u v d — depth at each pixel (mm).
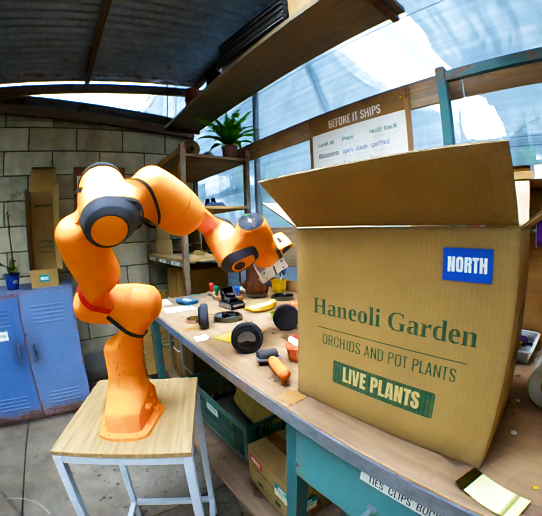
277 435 1113
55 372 1761
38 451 1374
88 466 1337
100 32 1354
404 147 1122
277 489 895
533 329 744
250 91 1732
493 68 736
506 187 270
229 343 953
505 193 277
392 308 452
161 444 657
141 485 1257
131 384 741
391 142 1167
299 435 569
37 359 1685
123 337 723
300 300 611
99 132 2232
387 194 391
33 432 1539
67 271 2184
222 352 880
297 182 475
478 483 310
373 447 436
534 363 610
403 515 368
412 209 387
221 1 1390
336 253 528
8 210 1860
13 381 1579
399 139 1134
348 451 444
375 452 423
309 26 1071
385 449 427
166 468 1402
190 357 1977
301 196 503
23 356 1627
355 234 493
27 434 1512
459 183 307
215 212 2235
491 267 328
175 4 1340
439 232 381
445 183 319
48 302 1729
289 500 660
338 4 916
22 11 1020
